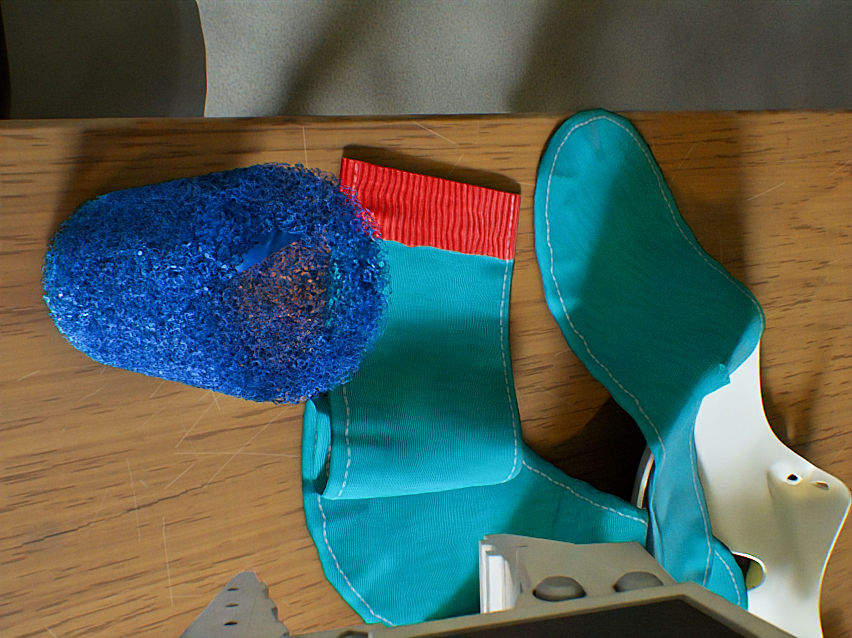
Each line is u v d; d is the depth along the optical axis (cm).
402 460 28.7
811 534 40.3
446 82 120.9
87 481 25.0
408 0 117.2
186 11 61.0
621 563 13.3
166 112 57.6
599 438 35.2
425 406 29.4
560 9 130.8
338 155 28.6
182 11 59.3
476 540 32.0
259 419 27.6
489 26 124.2
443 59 120.5
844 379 43.7
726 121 38.3
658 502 34.9
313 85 110.6
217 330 17.9
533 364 33.3
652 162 35.8
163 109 57.2
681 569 36.4
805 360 42.0
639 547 14.0
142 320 19.1
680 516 36.4
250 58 106.2
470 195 31.1
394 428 28.6
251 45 106.2
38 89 50.8
